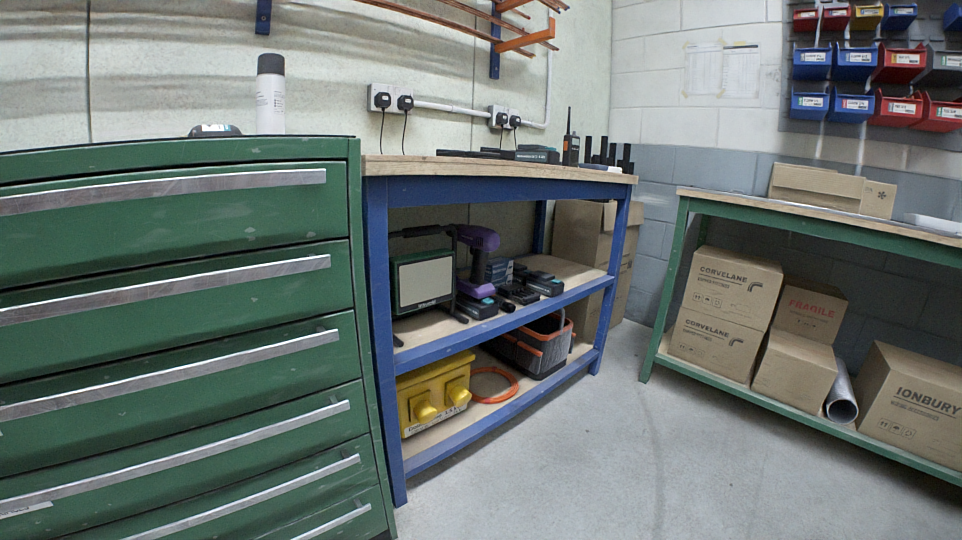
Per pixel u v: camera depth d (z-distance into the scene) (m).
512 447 1.013
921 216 0.652
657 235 1.765
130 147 0.245
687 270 1.649
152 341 0.297
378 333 0.606
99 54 0.455
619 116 1.812
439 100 1.098
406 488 0.837
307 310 0.427
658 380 1.351
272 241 0.376
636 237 1.786
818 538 0.516
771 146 1.200
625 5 1.591
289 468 0.452
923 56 0.528
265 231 0.367
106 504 0.263
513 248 1.549
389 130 1.011
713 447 0.926
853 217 0.652
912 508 0.470
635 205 1.666
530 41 1.032
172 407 0.321
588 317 1.589
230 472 0.385
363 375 0.513
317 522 0.509
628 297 1.971
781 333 1.027
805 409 0.823
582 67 1.588
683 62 1.438
